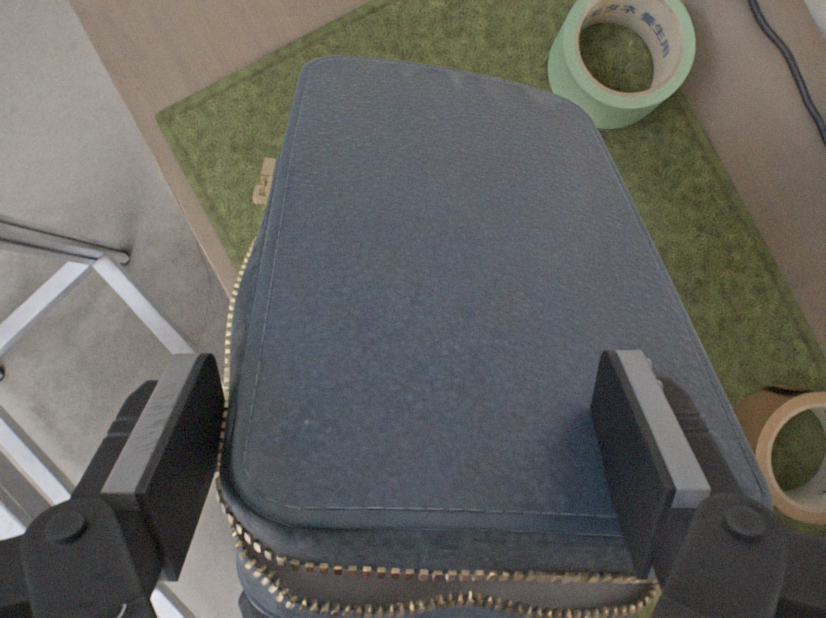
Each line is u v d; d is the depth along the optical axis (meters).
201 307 1.418
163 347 1.417
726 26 0.528
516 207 0.179
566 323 0.150
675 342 0.157
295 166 0.176
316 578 0.153
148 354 1.416
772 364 0.524
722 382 0.524
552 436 0.125
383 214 0.165
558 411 0.130
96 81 1.414
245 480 0.109
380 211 0.166
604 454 0.123
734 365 0.524
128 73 0.521
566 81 0.486
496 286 0.153
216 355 1.418
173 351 1.278
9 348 1.308
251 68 0.517
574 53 0.471
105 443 0.107
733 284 0.524
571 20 0.471
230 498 0.112
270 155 0.518
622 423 0.112
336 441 0.116
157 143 0.521
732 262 0.524
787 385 0.524
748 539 0.083
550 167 0.200
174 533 0.104
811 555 0.087
